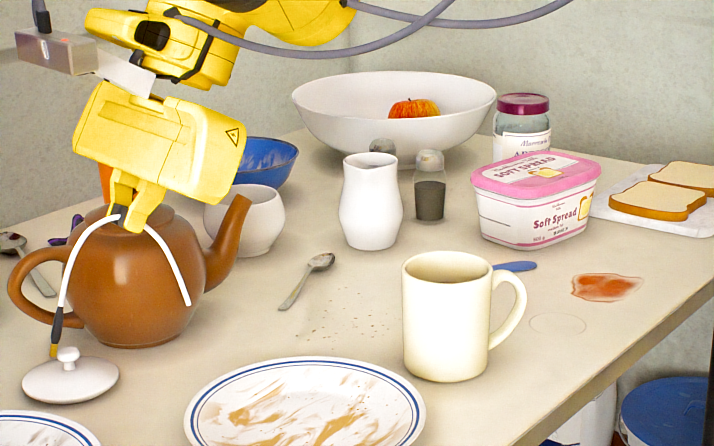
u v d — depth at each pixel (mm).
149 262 1017
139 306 1020
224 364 1029
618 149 2030
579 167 1315
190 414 908
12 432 898
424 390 976
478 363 989
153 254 1019
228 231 1112
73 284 1033
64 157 1823
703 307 2012
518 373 1003
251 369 980
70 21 1779
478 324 974
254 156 1526
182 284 1031
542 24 2056
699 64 1893
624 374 2154
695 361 2052
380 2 2270
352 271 1231
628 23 1952
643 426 1831
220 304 1155
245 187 1315
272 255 1280
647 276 1204
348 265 1248
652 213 1335
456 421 926
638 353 1070
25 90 1739
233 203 1114
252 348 1058
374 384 960
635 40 1952
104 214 1042
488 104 1531
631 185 1459
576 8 2005
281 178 1426
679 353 2068
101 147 1010
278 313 1131
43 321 1038
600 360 1024
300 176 1555
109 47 1851
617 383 2170
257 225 1246
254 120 2164
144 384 995
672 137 1959
